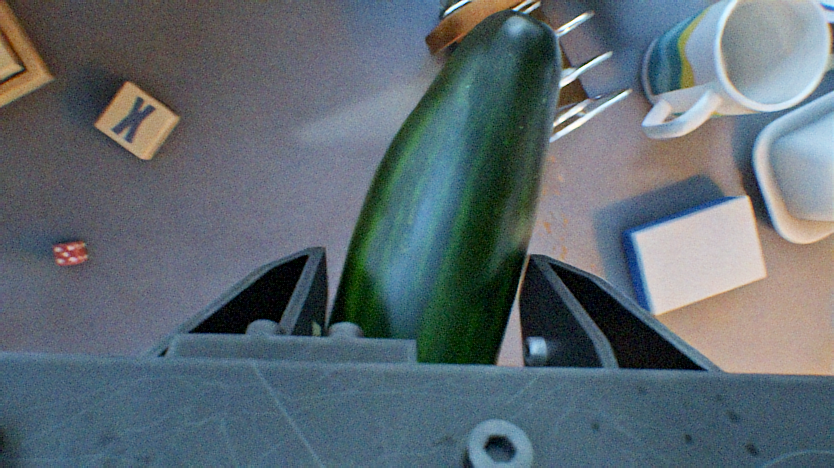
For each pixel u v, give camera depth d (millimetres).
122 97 383
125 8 391
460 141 106
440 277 104
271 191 418
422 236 105
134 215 408
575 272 105
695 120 367
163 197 409
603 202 451
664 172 454
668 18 439
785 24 379
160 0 393
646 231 431
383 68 417
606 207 452
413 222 106
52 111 393
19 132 392
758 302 479
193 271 418
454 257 104
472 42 113
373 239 110
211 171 411
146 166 405
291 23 405
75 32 389
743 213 439
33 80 375
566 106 424
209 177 411
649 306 445
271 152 415
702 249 438
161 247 413
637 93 443
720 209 436
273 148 414
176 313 420
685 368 91
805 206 444
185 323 90
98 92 395
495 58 109
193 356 50
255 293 100
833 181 414
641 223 457
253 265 423
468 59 111
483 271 104
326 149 419
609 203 452
